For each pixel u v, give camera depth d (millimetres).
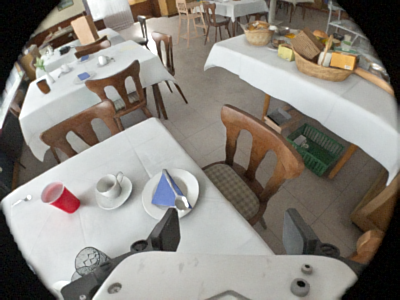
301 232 99
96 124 2249
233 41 1552
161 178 648
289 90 1127
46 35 4708
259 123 742
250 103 2134
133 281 60
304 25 4093
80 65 1707
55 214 623
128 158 768
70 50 2276
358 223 1008
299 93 1070
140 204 617
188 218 566
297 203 1286
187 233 535
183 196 579
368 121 785
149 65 1536
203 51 3404
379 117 747
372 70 969
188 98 2364
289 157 619
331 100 911
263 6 3141
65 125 954
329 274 55
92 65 1633
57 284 442
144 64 1512
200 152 1725
